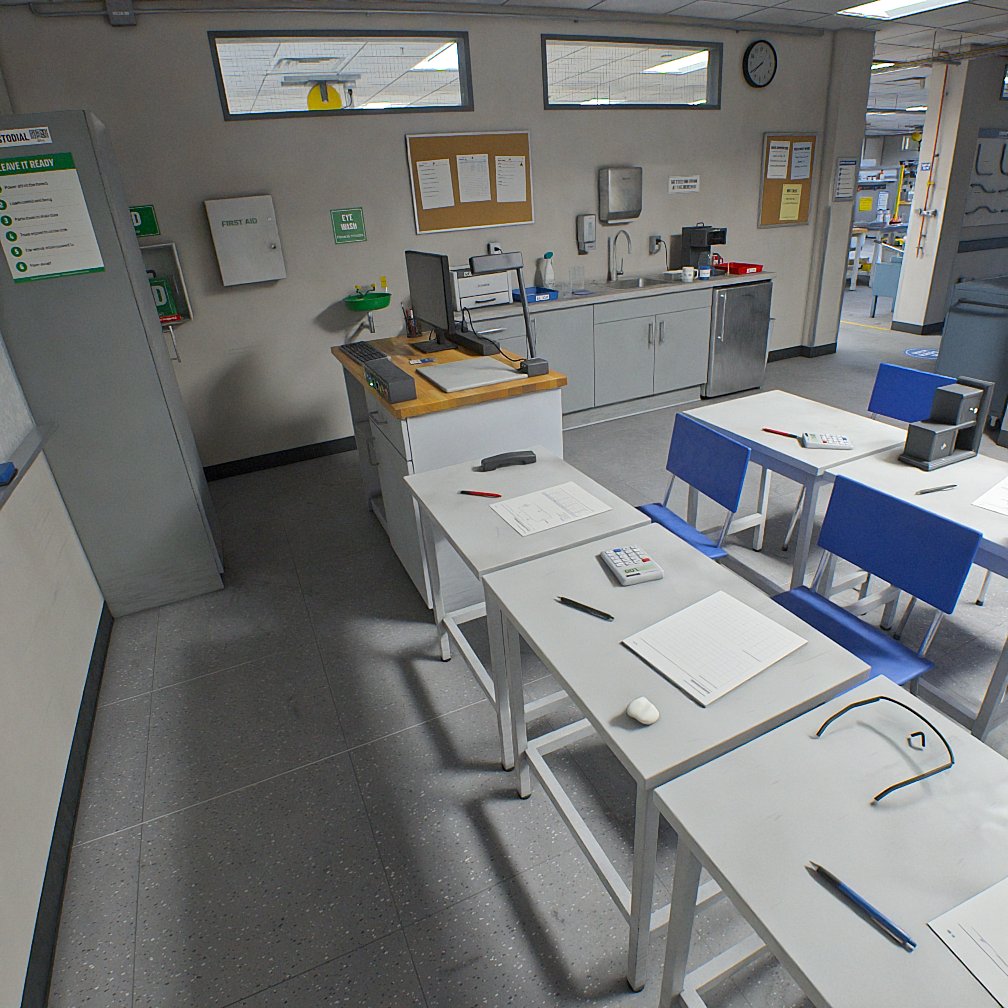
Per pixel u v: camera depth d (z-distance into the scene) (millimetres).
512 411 2291
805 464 1917
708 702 1052
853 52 4713
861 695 1044
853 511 1657
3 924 1258
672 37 4198
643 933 1195
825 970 673
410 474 2217
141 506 2574
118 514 2547
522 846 1625
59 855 1600
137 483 2534
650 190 4575
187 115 3263
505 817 1707
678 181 4638
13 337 2167
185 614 2693
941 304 6297
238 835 1700
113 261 2213
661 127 4421
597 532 1614
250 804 1792
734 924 1401
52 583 2104
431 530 2076
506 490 1879
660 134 4438
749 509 3204
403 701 2140
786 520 3075
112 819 1761
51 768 1714
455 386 2234
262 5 3208
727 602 1299
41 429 2232
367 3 3403
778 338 5661
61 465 2389
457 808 1743
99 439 2413
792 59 4644
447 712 2081
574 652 1202
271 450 4144
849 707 977
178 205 3406
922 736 934
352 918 1477
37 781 1609
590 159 4296
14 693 1620
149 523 2614
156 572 2702
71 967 1385
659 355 4459
